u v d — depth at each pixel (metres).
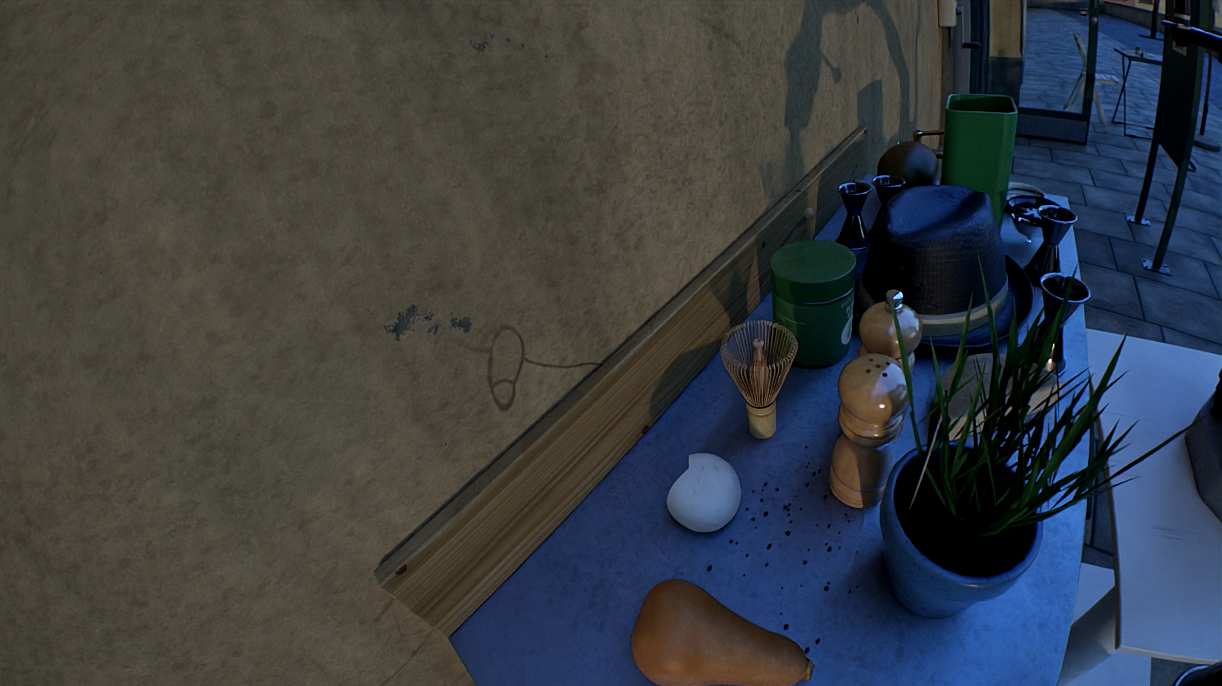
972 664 0.199
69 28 0.093
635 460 0.424
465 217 0.276
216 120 0.162
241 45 0.159
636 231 0.397
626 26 0.329
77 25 0.095
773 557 0.307
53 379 0.122
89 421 0.139
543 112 0.297
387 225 0.241
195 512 0.186
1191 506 0.249
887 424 0.265
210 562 0.195
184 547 0.182
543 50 0.283
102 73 0.113
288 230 0.202
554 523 0.379
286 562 0.231
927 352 0.416
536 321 0.339
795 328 0.433
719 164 0.468
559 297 0.351
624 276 0.400
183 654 0.181
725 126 0.460
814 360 0.442
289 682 0.239
